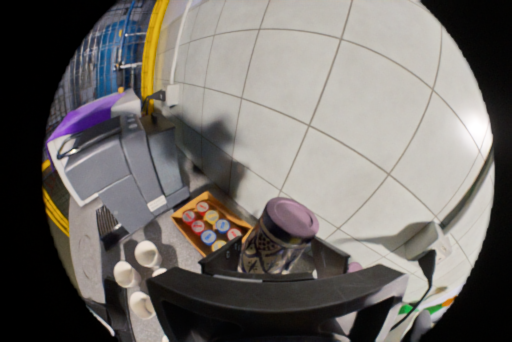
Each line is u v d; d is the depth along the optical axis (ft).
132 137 0.499
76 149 0.198
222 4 0.501
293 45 0.504
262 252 0.336
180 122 1.477
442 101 0.195
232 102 0.880
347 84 0.469
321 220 0.853
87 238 0.349
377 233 0.632
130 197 0.613
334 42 0.397
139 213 0.719
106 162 0.389
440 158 0.289
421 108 0.294
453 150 0.218
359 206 0.659
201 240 0.935
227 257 0.258
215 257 0.204
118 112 0.655
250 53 0.642
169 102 1.250
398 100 0.358
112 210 0.486
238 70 0.741
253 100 0.782
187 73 1.045
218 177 1.380
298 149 0.754
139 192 0.674
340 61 0.434
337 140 0.609
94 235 0.431
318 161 0.713
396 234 0.547
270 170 0.934
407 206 0.472
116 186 0.491
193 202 1.072
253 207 1.230
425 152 0.345
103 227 0.525
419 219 0.429
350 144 0.578
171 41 1.008
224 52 0.726
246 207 1.299
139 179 0.644
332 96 0.535
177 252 0.790
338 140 0.607
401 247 0.535
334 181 0.701
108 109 0.541
